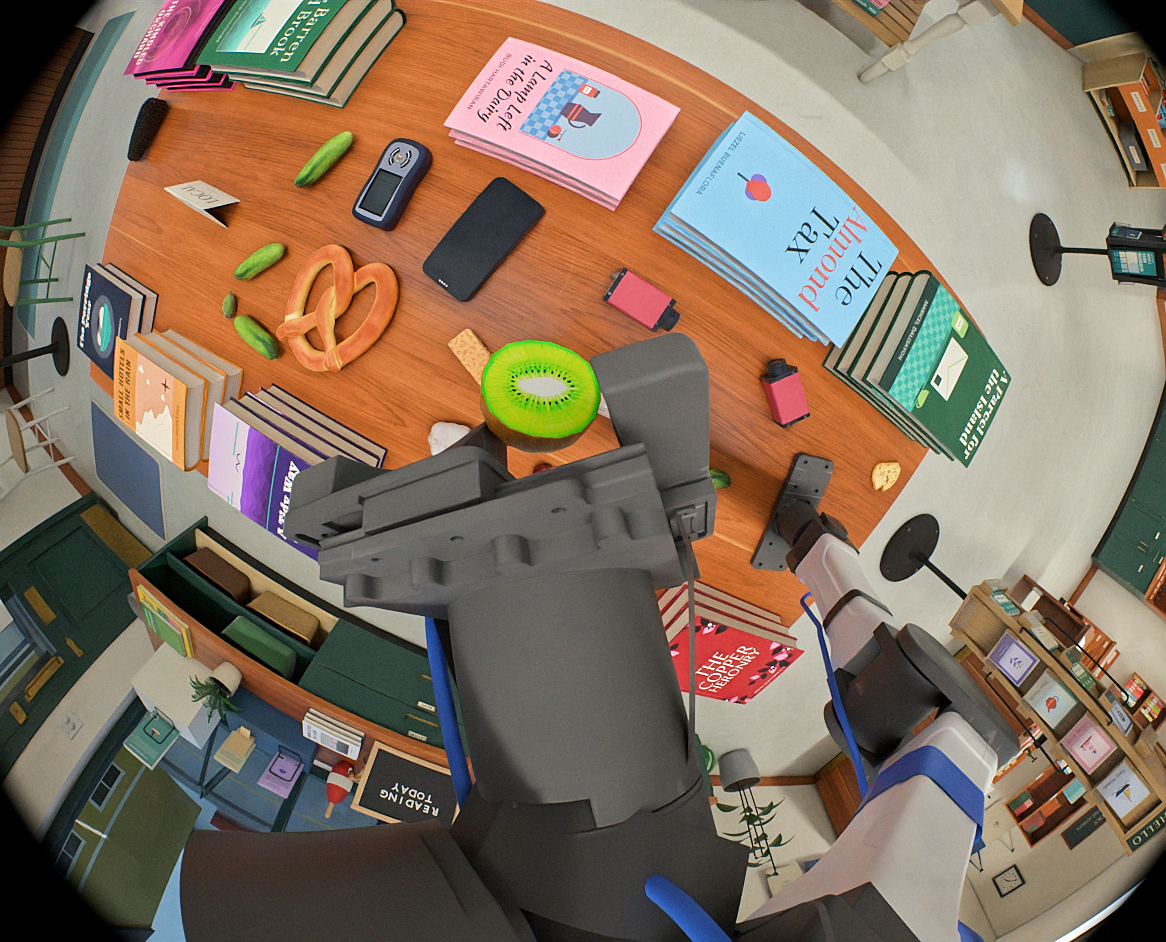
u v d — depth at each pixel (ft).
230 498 1.230
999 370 1.191
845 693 0.713
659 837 0.176
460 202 1.261
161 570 3.326
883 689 0.620
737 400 1.615
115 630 2.891
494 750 0.216
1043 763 5.169
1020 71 2.023
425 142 1.146
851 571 1.135
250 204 1.119
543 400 0.556
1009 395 4.337
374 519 0.232
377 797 3.071
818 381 1.600
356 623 4.988
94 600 2.855
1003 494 5.063
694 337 1.511
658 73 1.086
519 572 0.247
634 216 1.326
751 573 1.963
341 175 1.151
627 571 0.296
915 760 0.384
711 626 1.670
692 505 0.385
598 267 1.394
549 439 0.535
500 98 0.977
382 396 1.520
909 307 1.144
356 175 1.161
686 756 0.235
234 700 3.108
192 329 1.287
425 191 1.228
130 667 2.758
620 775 0.201
